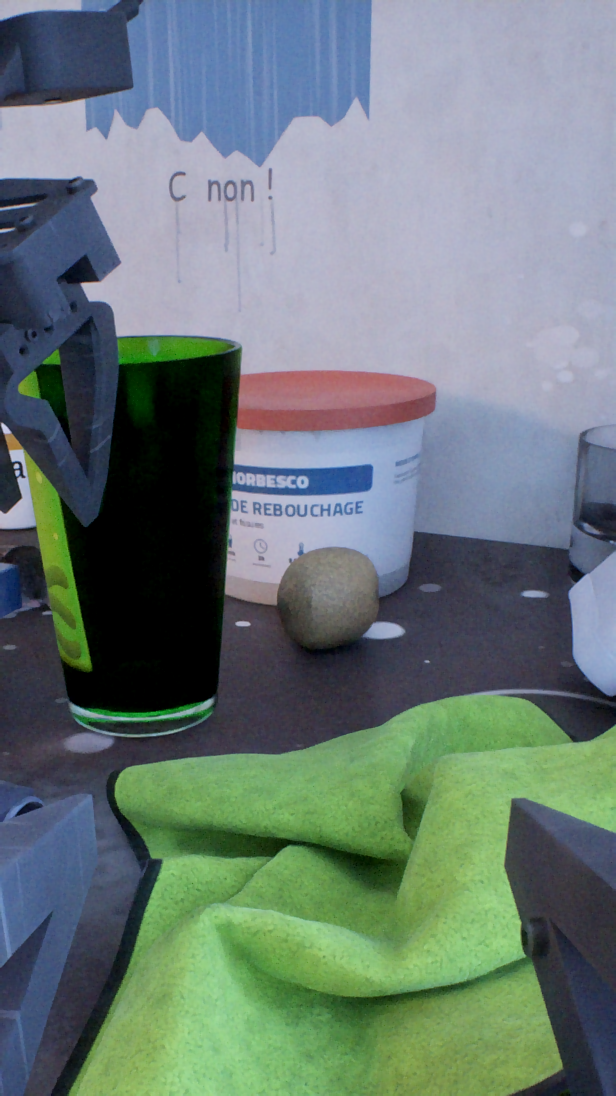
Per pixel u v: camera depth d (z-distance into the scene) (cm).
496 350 68.0
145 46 72.2
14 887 11.7
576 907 11.6
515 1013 27.2
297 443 57.2
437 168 65.9
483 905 28.4
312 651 55.6
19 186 36.6
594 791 30.5
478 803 30.9
